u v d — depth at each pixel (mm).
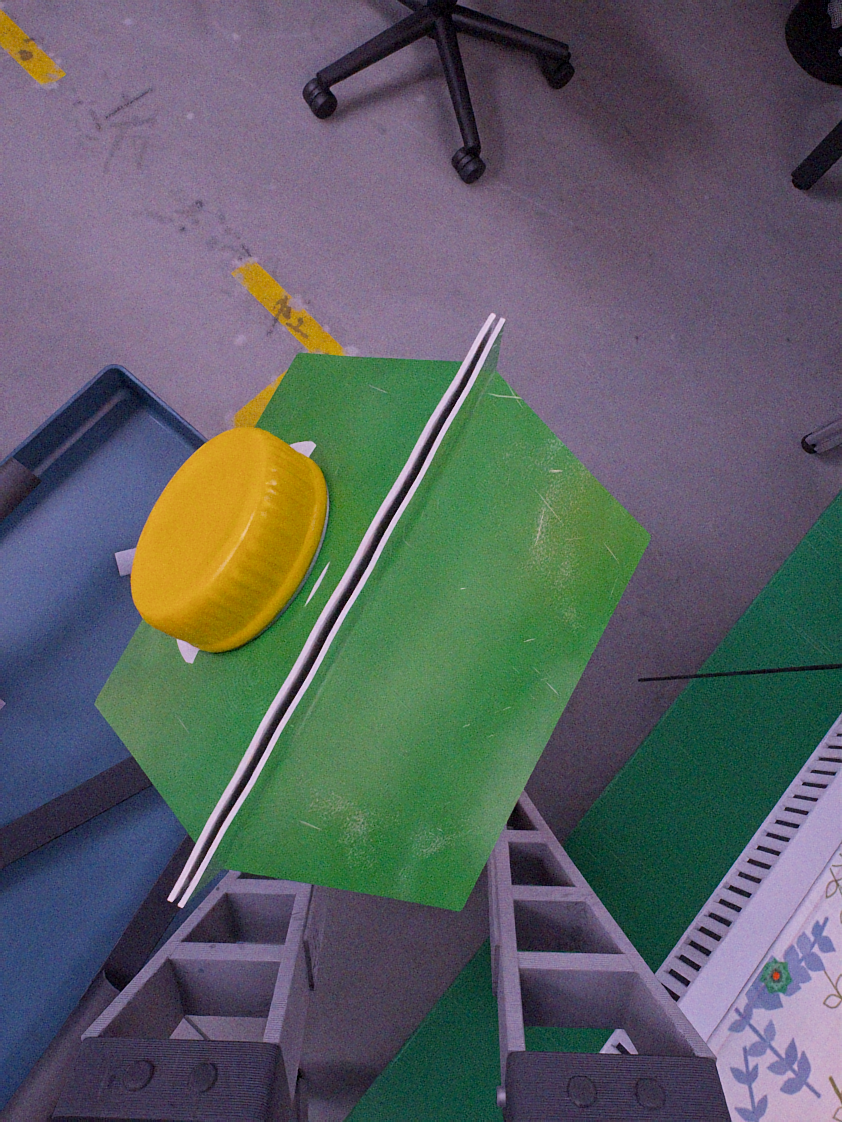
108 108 1399
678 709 1119
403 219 1455
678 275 1531
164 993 145
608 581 121
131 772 469
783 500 1474
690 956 541
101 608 507
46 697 492
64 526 513
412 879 109
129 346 1324
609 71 1596
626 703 1349
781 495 1476
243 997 150
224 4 1478
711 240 1559
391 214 1452
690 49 1641
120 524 519
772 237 1585
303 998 149
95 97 1399
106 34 1426
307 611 95
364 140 1473
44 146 1366
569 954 143
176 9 1460
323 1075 1163
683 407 1477
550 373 1444
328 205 1435
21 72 1385
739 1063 509
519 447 100
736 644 1153
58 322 1312
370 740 96
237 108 1442
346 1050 1175
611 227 1526
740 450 1479
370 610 91
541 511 106
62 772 485
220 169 1413
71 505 516
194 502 104
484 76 1544
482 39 1560
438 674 100
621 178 1551
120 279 1343
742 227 1577
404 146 1484
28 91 1381
